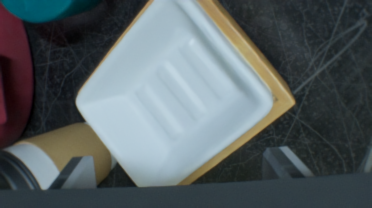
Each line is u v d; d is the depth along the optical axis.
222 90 0.260
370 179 0.090
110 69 0.269
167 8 0.239
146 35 0.254
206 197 0.088
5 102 0.348
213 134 0.254
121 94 0.299
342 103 0.250
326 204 0.082
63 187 0.124
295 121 0.269
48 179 0.276
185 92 0.274
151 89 0.289
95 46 0.333
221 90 0.260
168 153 0.296
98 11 0.322
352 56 0.239
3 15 0.342
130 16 0.308
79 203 0.087
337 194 0.085
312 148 0.268
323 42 0.245
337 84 0.248
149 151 0.293
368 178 0.091
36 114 0.395
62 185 0.125
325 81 0.252
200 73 0.265
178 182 0.268
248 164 0.296
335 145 0.260
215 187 0.092
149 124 0.299
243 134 0.248
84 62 0.344
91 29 0.330
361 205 0.080
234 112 0.248
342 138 0.256
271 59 0.265
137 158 0.288
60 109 0.376
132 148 0.290
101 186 0.379
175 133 0.287
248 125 0.231
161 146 0.297
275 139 0.280
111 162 0.338
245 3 0.262
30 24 0.364
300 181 0.092
